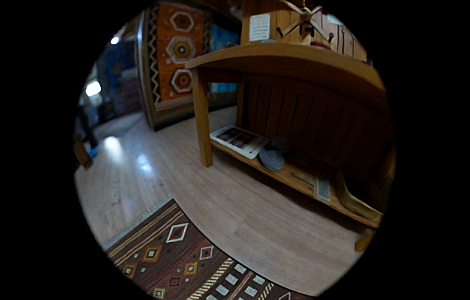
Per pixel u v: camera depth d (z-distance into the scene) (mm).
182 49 1117
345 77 152
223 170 805
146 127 1494
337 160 593
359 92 190
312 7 196
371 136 340
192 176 736
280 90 694
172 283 196
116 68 2480
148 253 273
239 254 357
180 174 740
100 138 1190
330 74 196
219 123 1586
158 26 637
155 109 1253
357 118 391
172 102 1437
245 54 252
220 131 870
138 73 813
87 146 914
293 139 797
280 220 492
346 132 483
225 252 362
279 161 523
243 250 373
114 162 733
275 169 529
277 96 731
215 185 688
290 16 333
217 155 952
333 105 487
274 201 596
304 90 538
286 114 750
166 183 656
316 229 409
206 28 1157
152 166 774
